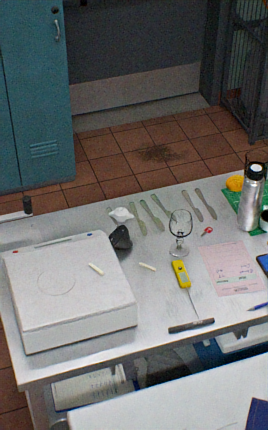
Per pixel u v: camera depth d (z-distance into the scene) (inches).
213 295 76.18
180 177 143.16
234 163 146.60
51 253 75.24
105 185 141.32
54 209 135.86
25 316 68.68
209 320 72.86
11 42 115.05
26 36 115.20
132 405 65.88
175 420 64.67
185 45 155.82
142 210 86.75
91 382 96.81
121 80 156.61
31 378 68.20
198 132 155.10
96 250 75.56
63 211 86.67
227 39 149.90
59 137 132.09
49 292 71.03
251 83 148.61
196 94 166.90
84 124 157.64
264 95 148.50
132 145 151.55
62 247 75.93
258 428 63.88
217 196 88.70
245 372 68.62
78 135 154.44
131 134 154.64
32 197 138.60
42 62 119.60
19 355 70.27
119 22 146.19
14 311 73.77
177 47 155.48
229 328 73.45
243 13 140.73
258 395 66.64
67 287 71.53
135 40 150.56
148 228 84.28
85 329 70.34
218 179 91.28
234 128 156.21
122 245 79.53
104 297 70.49
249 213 81.51
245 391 66.99
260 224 83.44
